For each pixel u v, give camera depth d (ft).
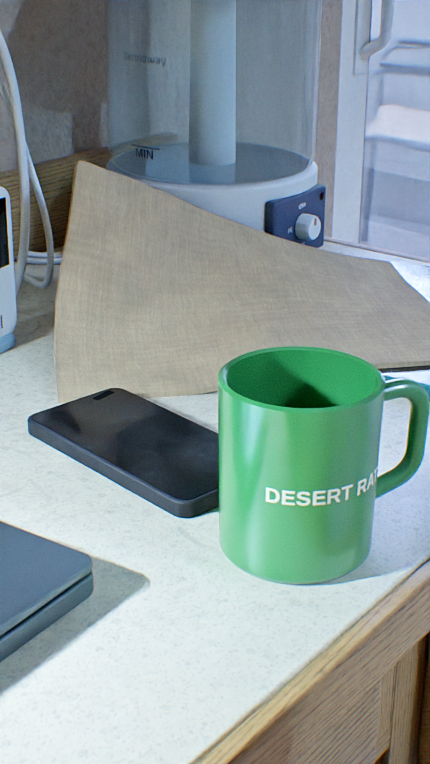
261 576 1.922
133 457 2.260
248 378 2.006
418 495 2.205
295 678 1.697
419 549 2.028
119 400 2.504
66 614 1.840
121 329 2.821
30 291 3.260
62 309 2.779
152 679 1.693
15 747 1.556
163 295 2.916
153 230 2.951
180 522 2.106
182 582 1.927
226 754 1.546
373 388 1.936
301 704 1.657
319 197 3.384
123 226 2.893
